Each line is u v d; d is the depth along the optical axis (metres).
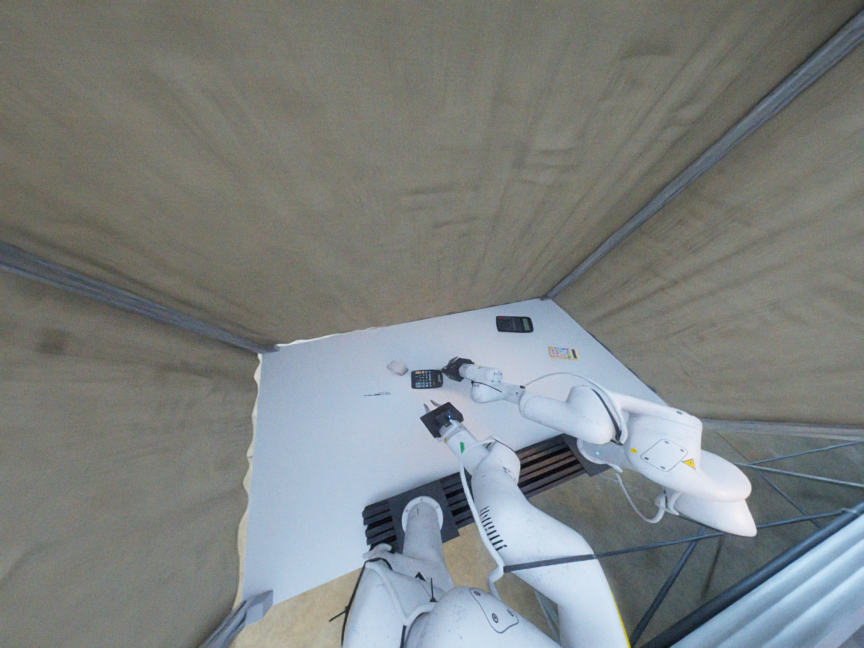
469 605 0.161
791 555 0.768
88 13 0.191
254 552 0.522
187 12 0.201
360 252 0.543
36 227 0.320
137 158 0.282
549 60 0.299
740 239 0.545
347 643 0.215
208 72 0.236
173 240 0.395
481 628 0.148
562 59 0.305
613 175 0.521
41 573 0.281
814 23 0.344
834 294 0.457
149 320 0.521
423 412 0.761
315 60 0.245
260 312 0.659
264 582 0.493
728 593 0.703
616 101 0.374
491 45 0.272
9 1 0.179
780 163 0.460
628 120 0.405
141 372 0.458
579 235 0.730
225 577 0.470
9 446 0.289
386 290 0.729
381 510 0.559
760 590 0.612
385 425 0.726
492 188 0.471
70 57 0.208
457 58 0.276
